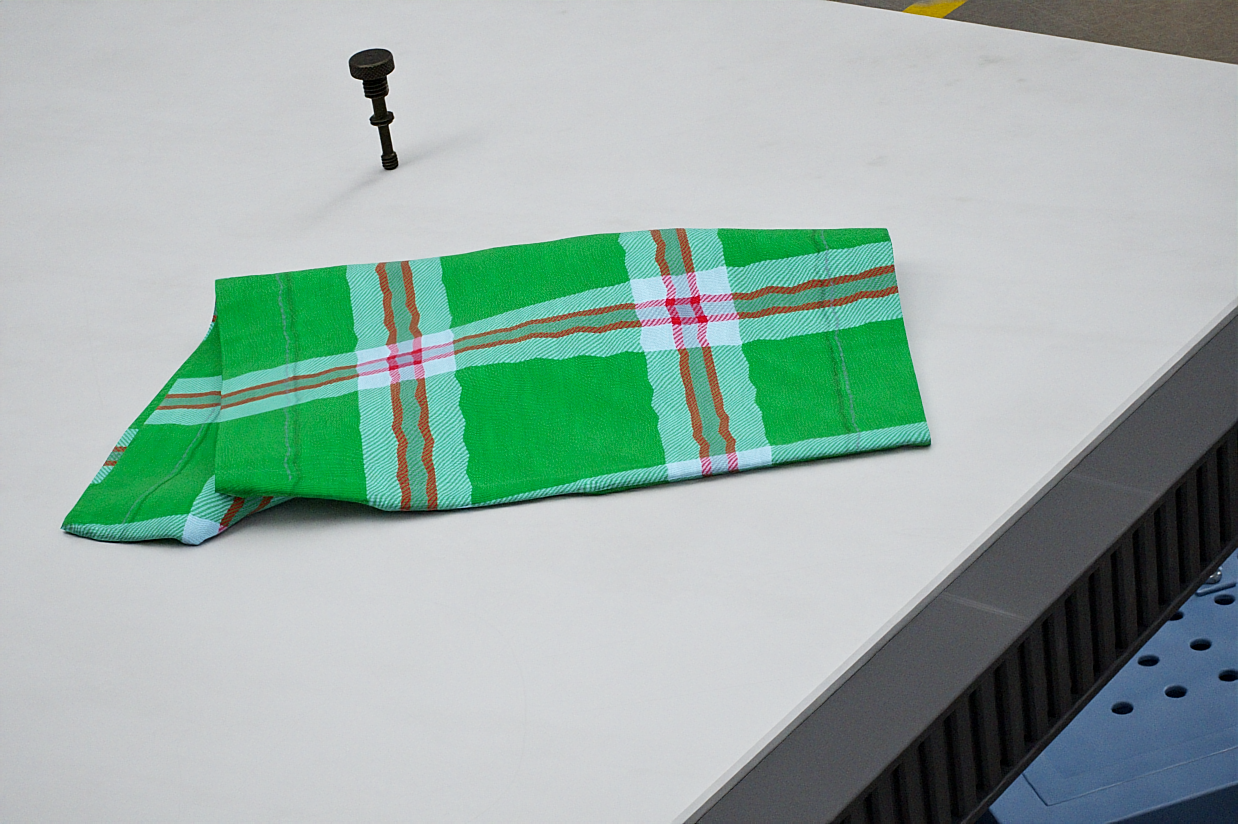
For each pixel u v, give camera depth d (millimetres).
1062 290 962
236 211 1100
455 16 1237
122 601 876
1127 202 1010
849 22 1175
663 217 1048
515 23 1221
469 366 935
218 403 959
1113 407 895
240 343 980
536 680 812
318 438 910
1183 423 888
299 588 869
